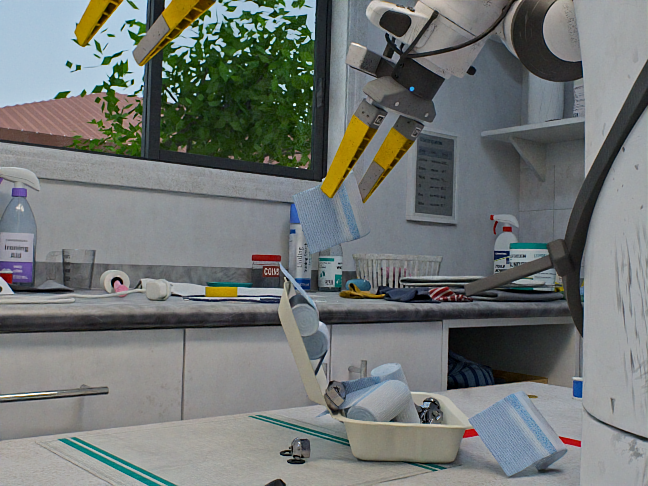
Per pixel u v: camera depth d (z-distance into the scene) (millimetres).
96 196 1804
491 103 2734
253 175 2075
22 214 1631
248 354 1264
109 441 916
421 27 812
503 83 2778
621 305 143
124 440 923
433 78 845
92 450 869
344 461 855
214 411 1222
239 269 2030
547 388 1469
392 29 817
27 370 1037
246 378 1261
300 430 1012
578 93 2478
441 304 1542
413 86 846
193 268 1943
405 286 2114
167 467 806
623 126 142
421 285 1905
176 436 954
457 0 802
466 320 1611
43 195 1726
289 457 865
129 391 1131
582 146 2639
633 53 142
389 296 1644
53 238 1740
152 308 1136
